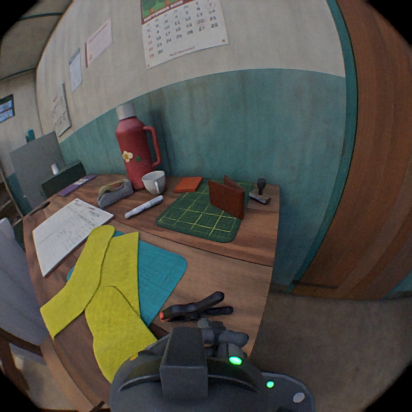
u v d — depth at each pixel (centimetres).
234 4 18.4
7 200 93.5
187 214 40.9
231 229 33.9
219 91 40.4
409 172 18.6
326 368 31.0
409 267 26.4
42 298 18.2
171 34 31.4
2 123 59.1
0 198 81.7
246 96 38.2
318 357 39.4
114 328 16.1
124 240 34.1
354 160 31.7
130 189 56.6
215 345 8.7
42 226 43.2
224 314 18.2
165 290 23.0
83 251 31.4
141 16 26.8
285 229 57.7
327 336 47.8
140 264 28.1
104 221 41.3
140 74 45.3
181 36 31.3
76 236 36.1
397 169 22.2
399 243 29.5
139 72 44.9
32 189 94.3
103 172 94.3
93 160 92.9
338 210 42.5
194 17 25.1
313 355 41.8
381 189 29.2
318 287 66.2
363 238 40.6
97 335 14.6
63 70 55.5
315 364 36.5
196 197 48.1
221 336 8.8
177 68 39.9
